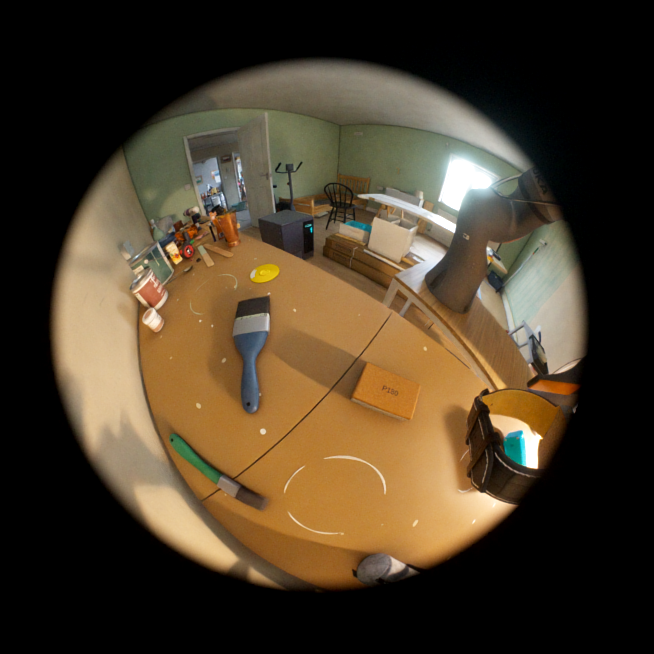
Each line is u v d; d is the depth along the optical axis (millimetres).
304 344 287
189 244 476
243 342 265
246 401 206
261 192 1747
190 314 325
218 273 418
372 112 874
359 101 615
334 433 200
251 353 254
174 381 224
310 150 1990
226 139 1660
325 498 135
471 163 875
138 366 232
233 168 2647
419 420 202
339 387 243
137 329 306
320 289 369
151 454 106
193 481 119
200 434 177
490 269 1933
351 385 244
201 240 639
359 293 365
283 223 1237
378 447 183
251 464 166
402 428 197
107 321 157
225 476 138
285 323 313
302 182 2558
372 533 84
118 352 170
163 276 397
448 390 226
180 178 965
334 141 2050
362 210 3288
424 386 236
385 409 196
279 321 315
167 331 293
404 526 82
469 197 205
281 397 231
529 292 878
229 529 74
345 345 287
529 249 847
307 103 757
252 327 282
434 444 171
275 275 397
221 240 574
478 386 220
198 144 1275
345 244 1515
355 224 1676
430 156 1335
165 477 93
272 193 1666
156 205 954
